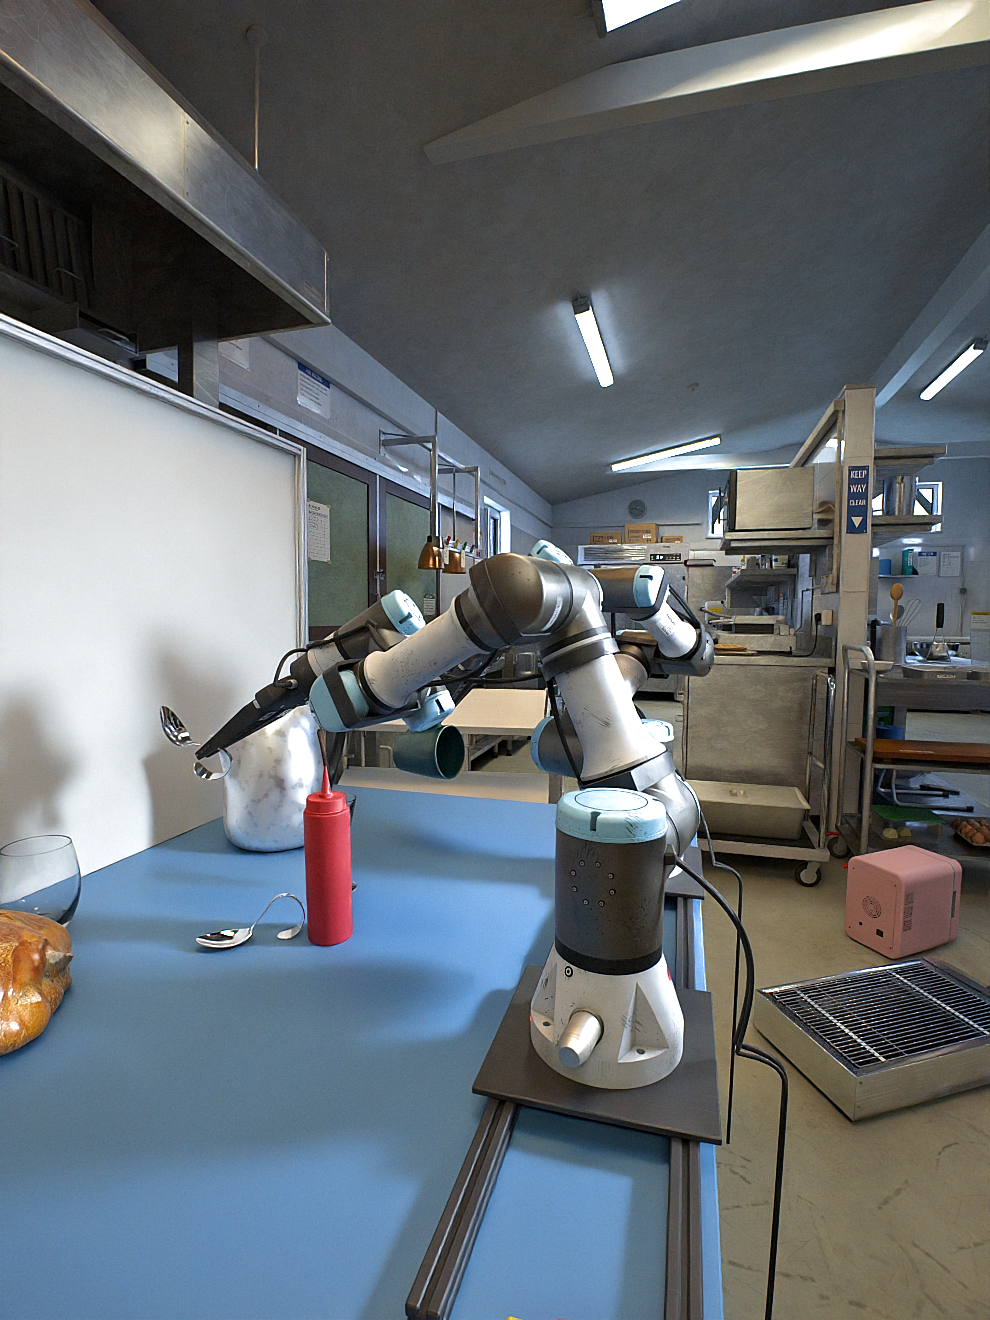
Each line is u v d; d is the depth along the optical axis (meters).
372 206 2.613
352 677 0.631
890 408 6.731
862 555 2.821
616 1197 0.407
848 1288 0.977
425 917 0.800
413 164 2.429
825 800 2.481
